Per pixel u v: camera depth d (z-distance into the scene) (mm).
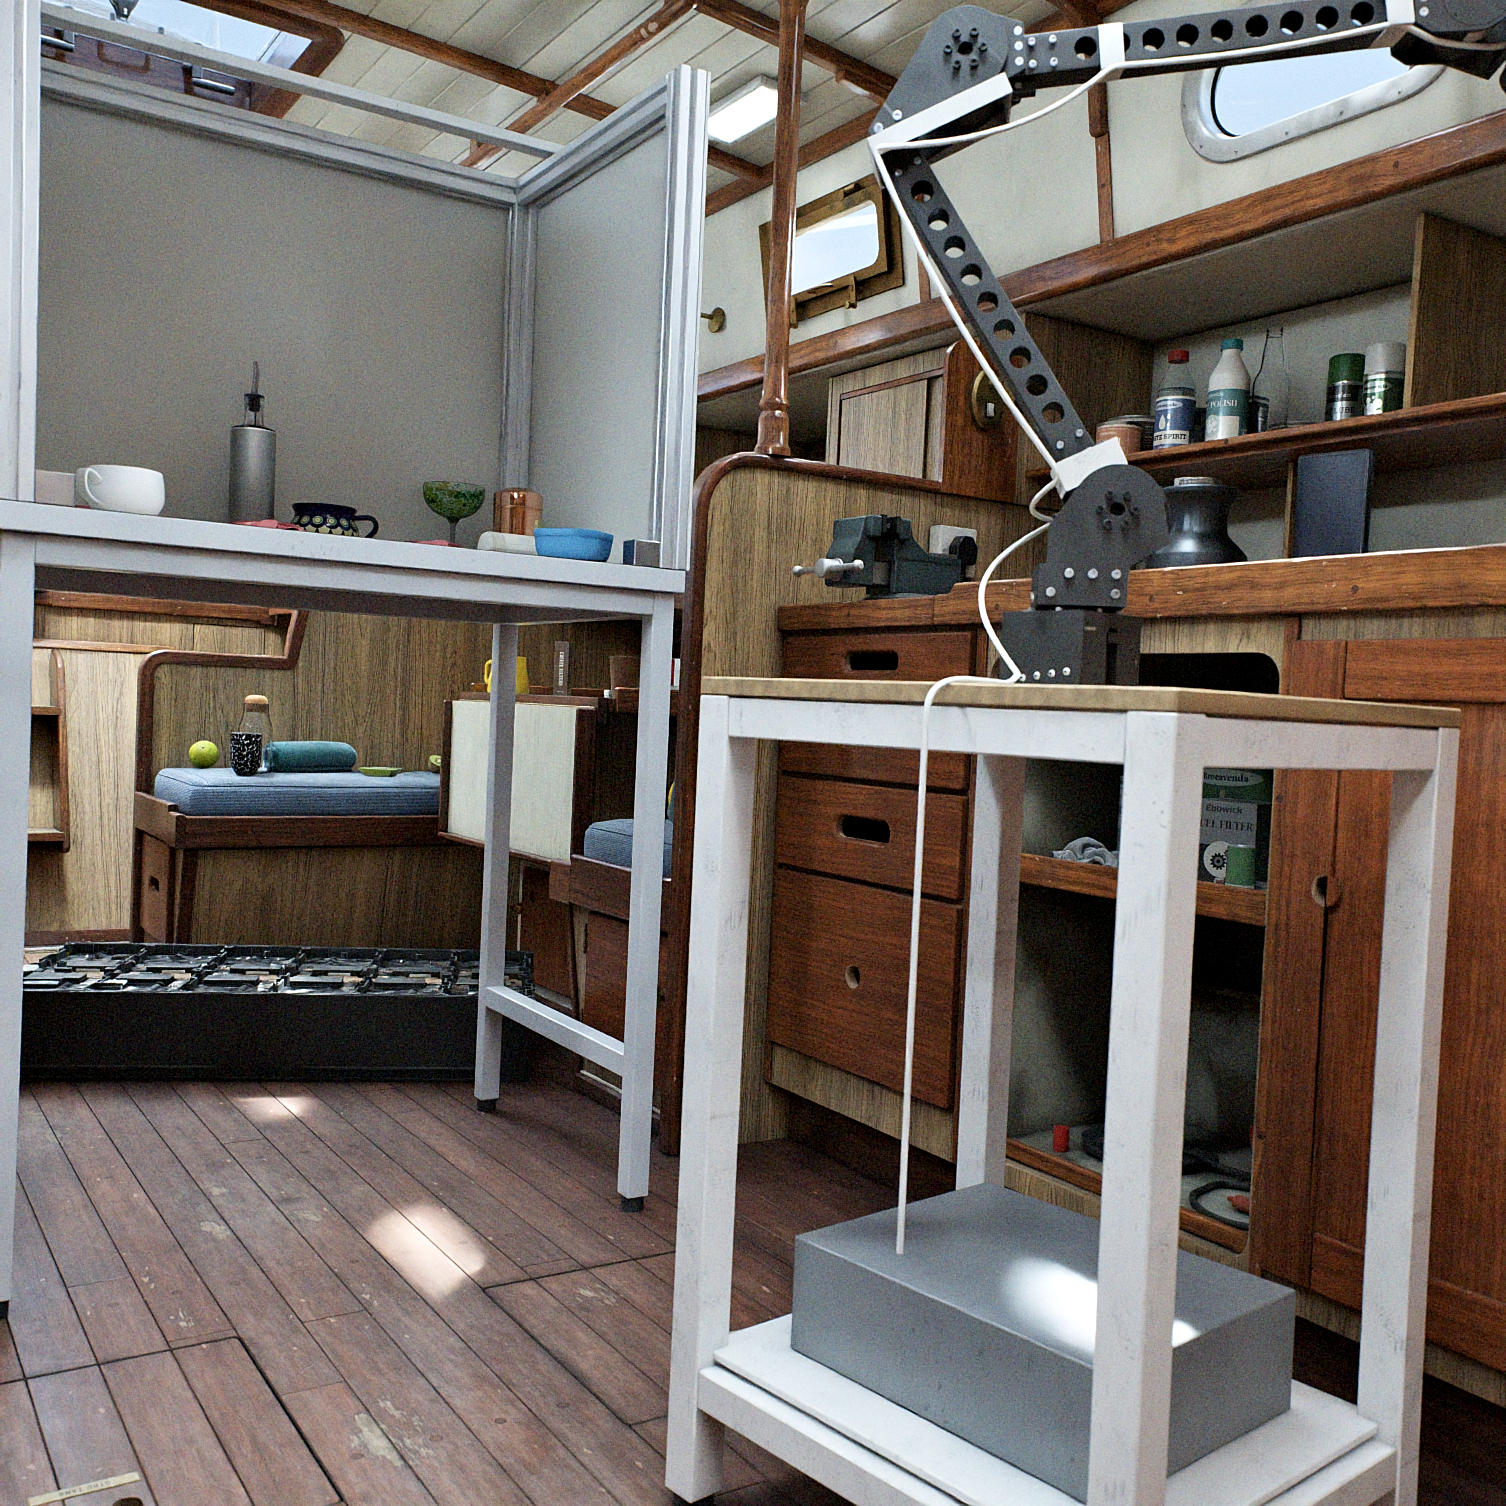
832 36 2611
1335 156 2070
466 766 3447
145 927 3654
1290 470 2310
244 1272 1800
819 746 2282
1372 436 2092
